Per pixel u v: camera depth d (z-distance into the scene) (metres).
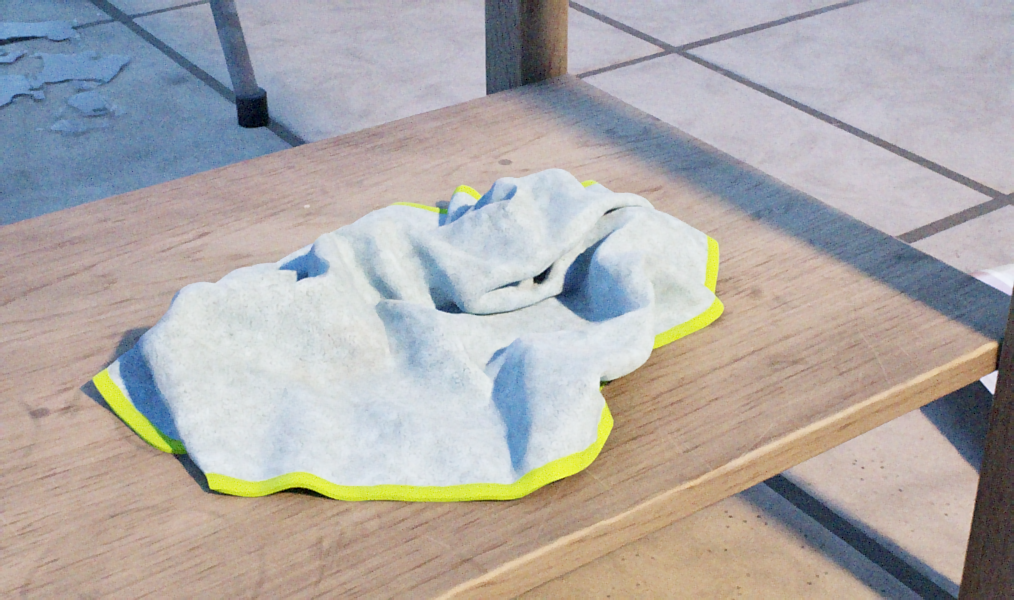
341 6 1.638
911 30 1.562
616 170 0.855
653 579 0.823
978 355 0.687
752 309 0.720
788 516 0.869
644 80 1.447
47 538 0.575
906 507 0.877
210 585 0.551
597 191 0.810
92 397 0.658
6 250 0.777
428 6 1.636
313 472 0.598
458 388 0.652
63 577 0.555
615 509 0.588
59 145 1.327
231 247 0.778
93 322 0.714
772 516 0.869
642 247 0.713
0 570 0.559
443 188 0.836
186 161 1.296
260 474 0.604
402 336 0.678
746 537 0.853
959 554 0.841
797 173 1.268
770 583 0.819
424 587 0.549
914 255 0.765
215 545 0.570
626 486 0.600
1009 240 1.160
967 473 0.905
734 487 0.620
